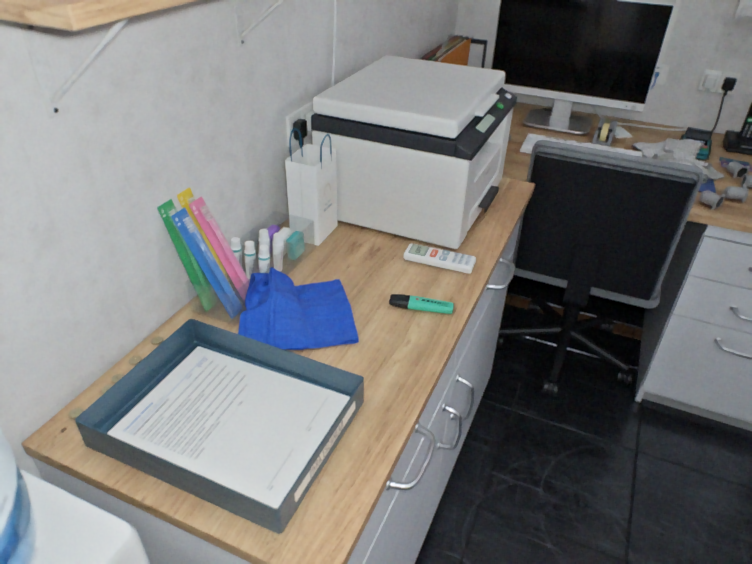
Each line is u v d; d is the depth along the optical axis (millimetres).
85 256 865
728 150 1903
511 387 2048
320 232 1274
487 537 1584
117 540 570
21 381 818
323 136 1257
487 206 1355
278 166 1303
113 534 575
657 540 1588
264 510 705
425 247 1251
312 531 730
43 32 716
